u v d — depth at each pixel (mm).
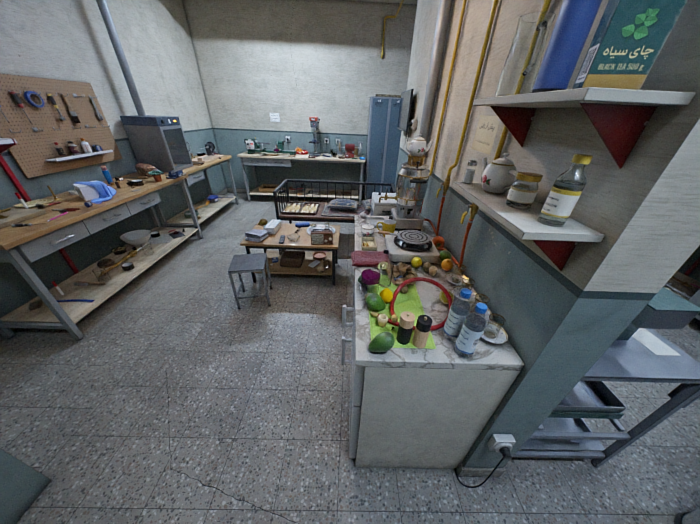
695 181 504
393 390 939
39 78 2100
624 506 1231
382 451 1219
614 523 1178
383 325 963
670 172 495
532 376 856
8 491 1071
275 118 4654
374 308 1019
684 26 470
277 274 2821
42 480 1192
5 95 1899
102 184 2176
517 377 894
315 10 3877
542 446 1325
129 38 2945
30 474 1145
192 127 4152
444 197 1535
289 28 3989
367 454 1237
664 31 439
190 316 2212
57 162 2248
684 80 467
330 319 2249
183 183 3076
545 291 780
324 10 3877
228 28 3989
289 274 2831
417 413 1028
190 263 2944
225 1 3824
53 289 2202
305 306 2384
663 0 424
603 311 695
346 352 1949
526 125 870
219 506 1174
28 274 1612
